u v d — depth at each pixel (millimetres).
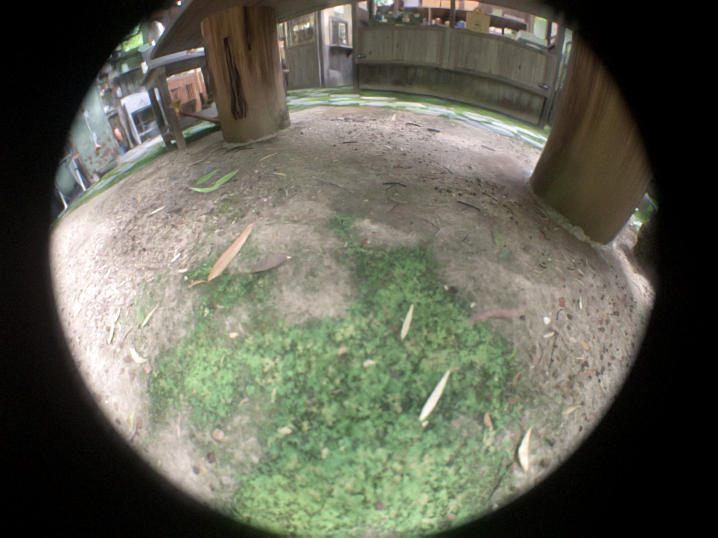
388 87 1967
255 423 108
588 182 197
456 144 546
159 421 84
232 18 291
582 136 181
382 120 754
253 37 370
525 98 1279
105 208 399
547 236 250
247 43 370
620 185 143
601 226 200
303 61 3015
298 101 1487
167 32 231
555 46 738
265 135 604
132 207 377
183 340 150
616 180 147
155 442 67
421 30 1323
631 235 244
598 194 186
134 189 469
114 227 313
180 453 69
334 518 54
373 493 70
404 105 1130
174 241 270
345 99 1368
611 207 172
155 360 128
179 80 1894
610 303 140
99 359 99
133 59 1175
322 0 349
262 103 531
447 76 1575
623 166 127
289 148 513
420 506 60
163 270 225
